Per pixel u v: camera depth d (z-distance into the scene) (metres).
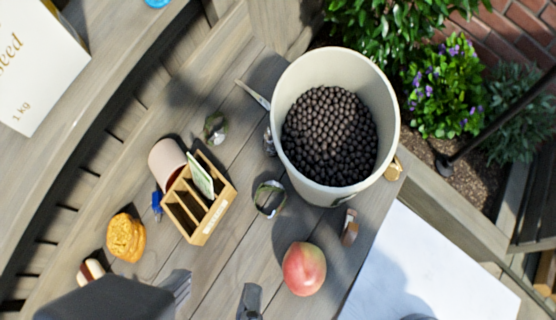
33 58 0.207
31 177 0.225
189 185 0.493
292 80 0.402
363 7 0.831
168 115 0.526
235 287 0.466
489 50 0.920
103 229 0.504
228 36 0.566
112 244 0.483
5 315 0.427
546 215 0.735
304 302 0.442
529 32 0.735
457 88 0.816
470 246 0.897
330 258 0.460
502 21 0.801
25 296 0.496
